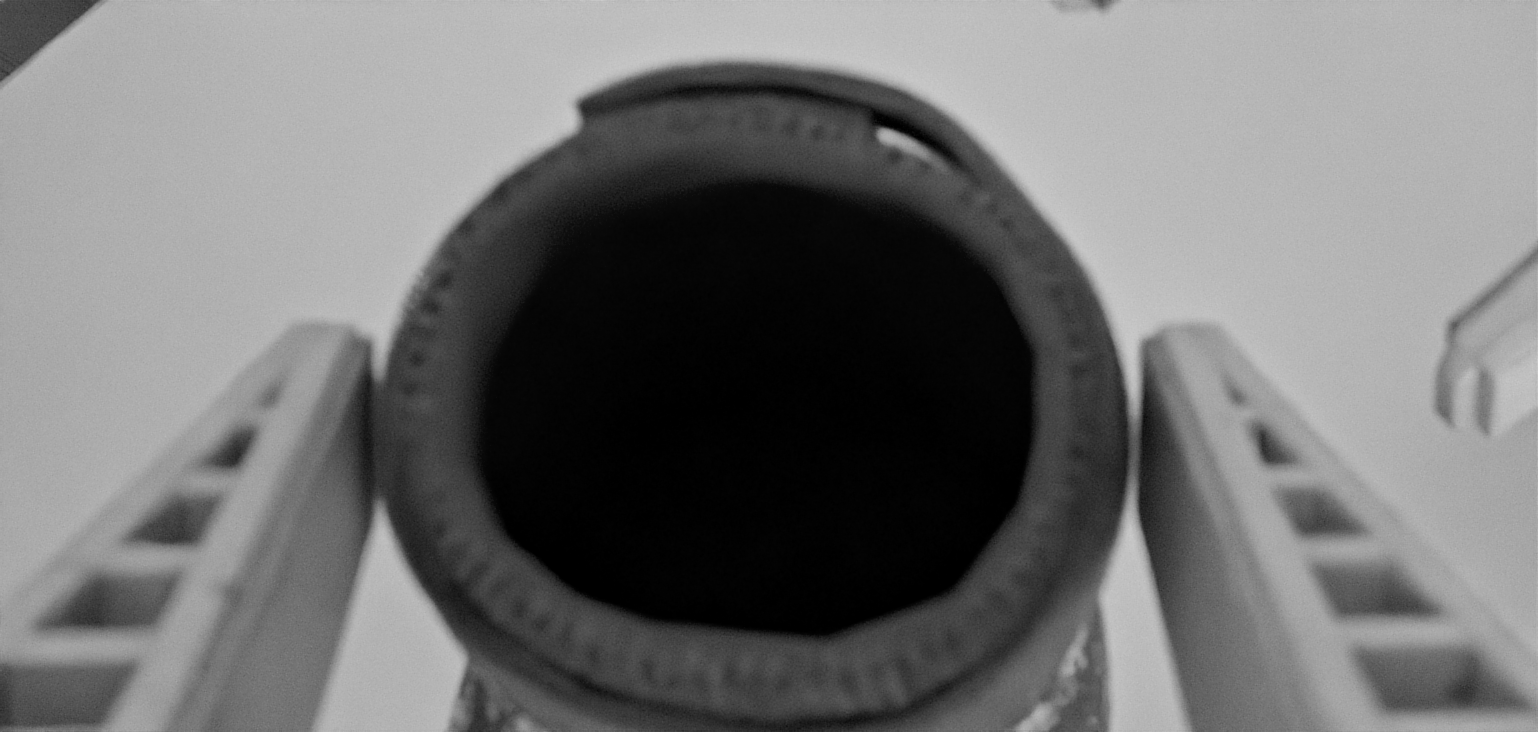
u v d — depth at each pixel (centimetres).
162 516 16.0
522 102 42.0
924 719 18.0
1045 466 17.3
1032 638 18.2
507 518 22.5
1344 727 13.6
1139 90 44.0
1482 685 14.6
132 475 37.7
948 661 17.1
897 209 18.8
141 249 39.6
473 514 17.0
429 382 17.2
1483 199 43.8
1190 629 17.2
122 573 15.1
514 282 17.9
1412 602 15.5
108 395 38.3
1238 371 18.8
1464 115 44.7
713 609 28.8
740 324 24.4
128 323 38.9
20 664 13.9
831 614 28.9
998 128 43.1
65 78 41.0
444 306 17.3
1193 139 43.6
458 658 36.9
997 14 44.4
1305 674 14.3
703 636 16.9
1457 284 42.8
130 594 15.1
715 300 23.5
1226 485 16.8
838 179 17.7
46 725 14.0
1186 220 42.7
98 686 14.0
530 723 20.8
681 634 16.9
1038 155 43.0
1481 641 14.7
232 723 14.1
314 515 16.6
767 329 24.7
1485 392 21.4
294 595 16.0
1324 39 45.1
